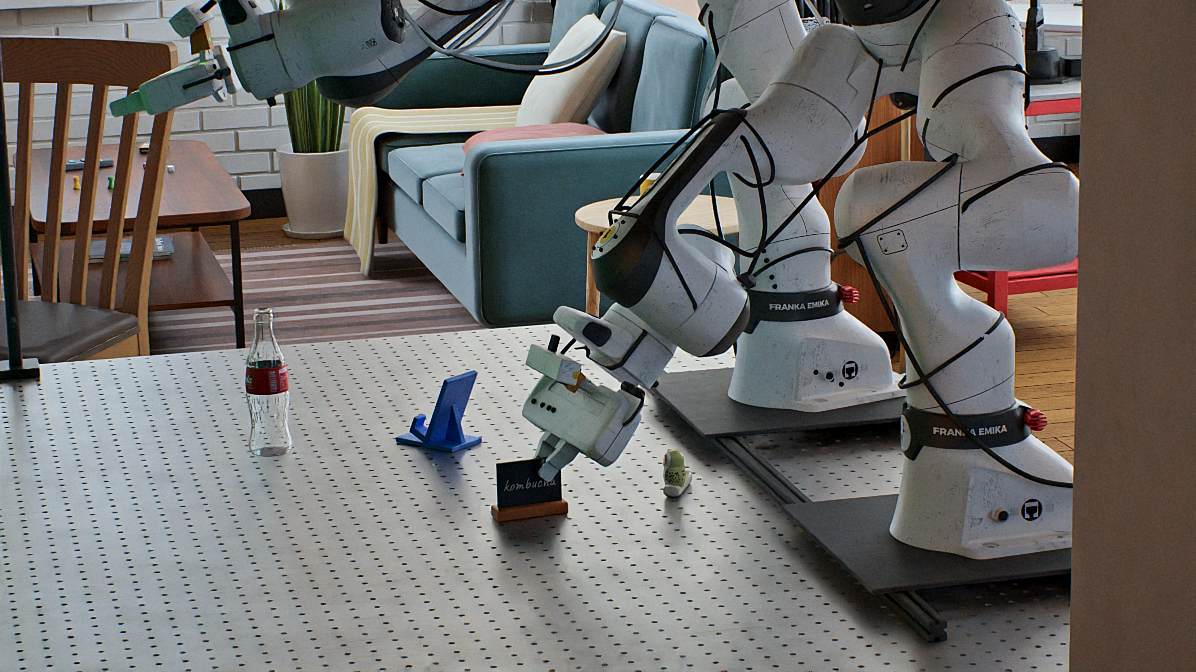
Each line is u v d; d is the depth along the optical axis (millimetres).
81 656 2686
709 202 6809
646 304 2975
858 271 7291
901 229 2803
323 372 3733
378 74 3144
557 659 2653
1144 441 1084
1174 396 1055
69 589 2881
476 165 7002
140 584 2892
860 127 3303
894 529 2908
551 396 3136
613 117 7881
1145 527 1089
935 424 2843
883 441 3354
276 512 3127
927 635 2674
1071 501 2878
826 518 2976
